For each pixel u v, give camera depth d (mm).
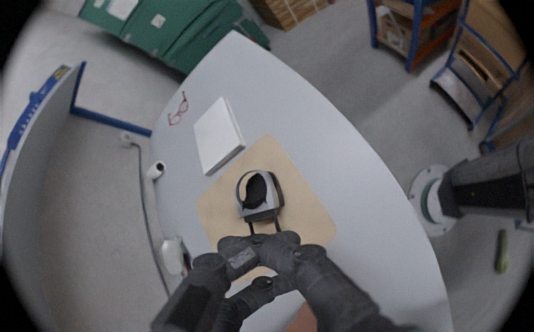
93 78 547
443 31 477
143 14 651
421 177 733
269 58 429
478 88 427
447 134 665
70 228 235
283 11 1288
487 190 230
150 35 860
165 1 665
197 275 54
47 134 171
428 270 156
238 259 73
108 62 713
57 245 154
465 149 563
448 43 524
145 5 585
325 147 308
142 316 274
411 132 833
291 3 1211
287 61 1471
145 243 493
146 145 792
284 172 341
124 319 213
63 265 141
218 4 920
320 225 284
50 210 177
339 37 1205
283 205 318
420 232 187
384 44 961
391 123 919
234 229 382
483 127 439
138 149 725
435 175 676
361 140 273
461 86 500
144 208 572
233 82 488
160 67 1447
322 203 293
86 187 369
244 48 506
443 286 122
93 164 439
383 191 239
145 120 880
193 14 903
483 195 259
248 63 472
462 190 433
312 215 296
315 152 317
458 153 602
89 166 415
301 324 183
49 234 139
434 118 731
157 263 469
